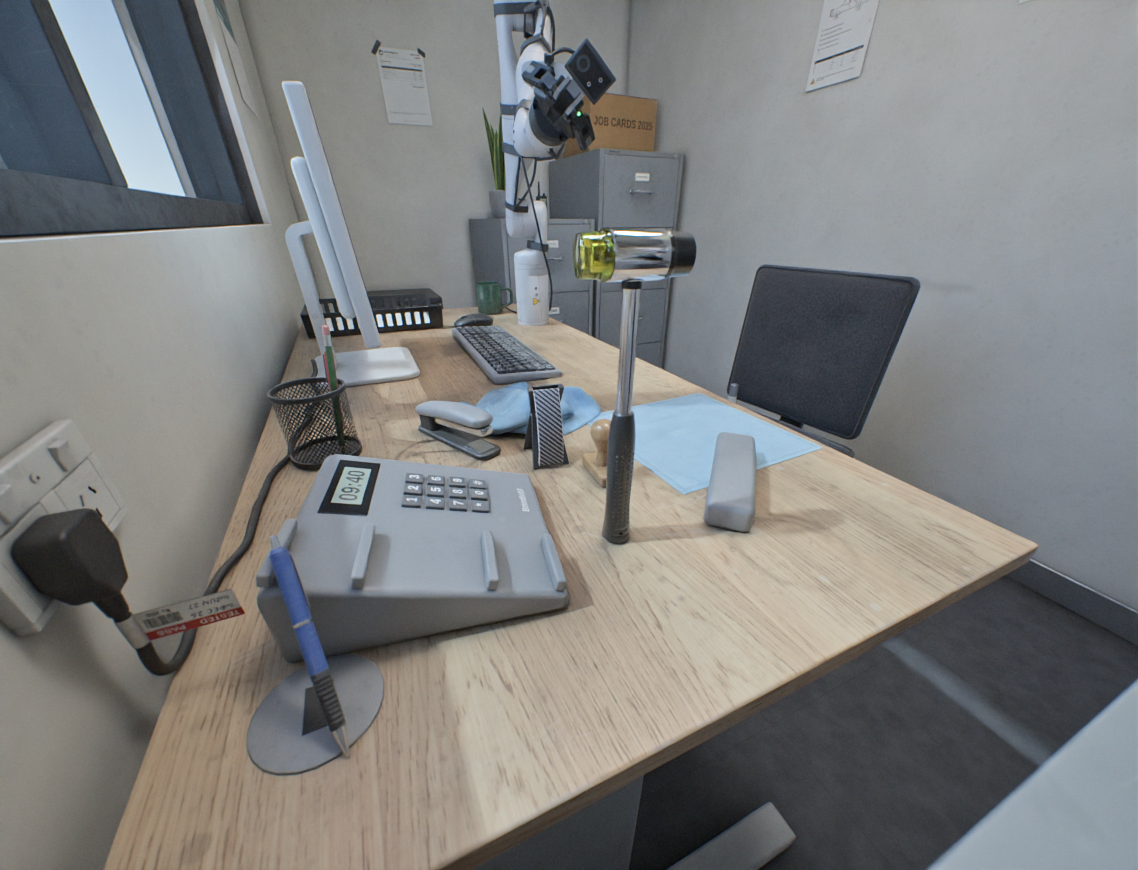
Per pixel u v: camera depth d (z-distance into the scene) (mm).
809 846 767
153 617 266
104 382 330
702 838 776
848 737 929
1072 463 1175
